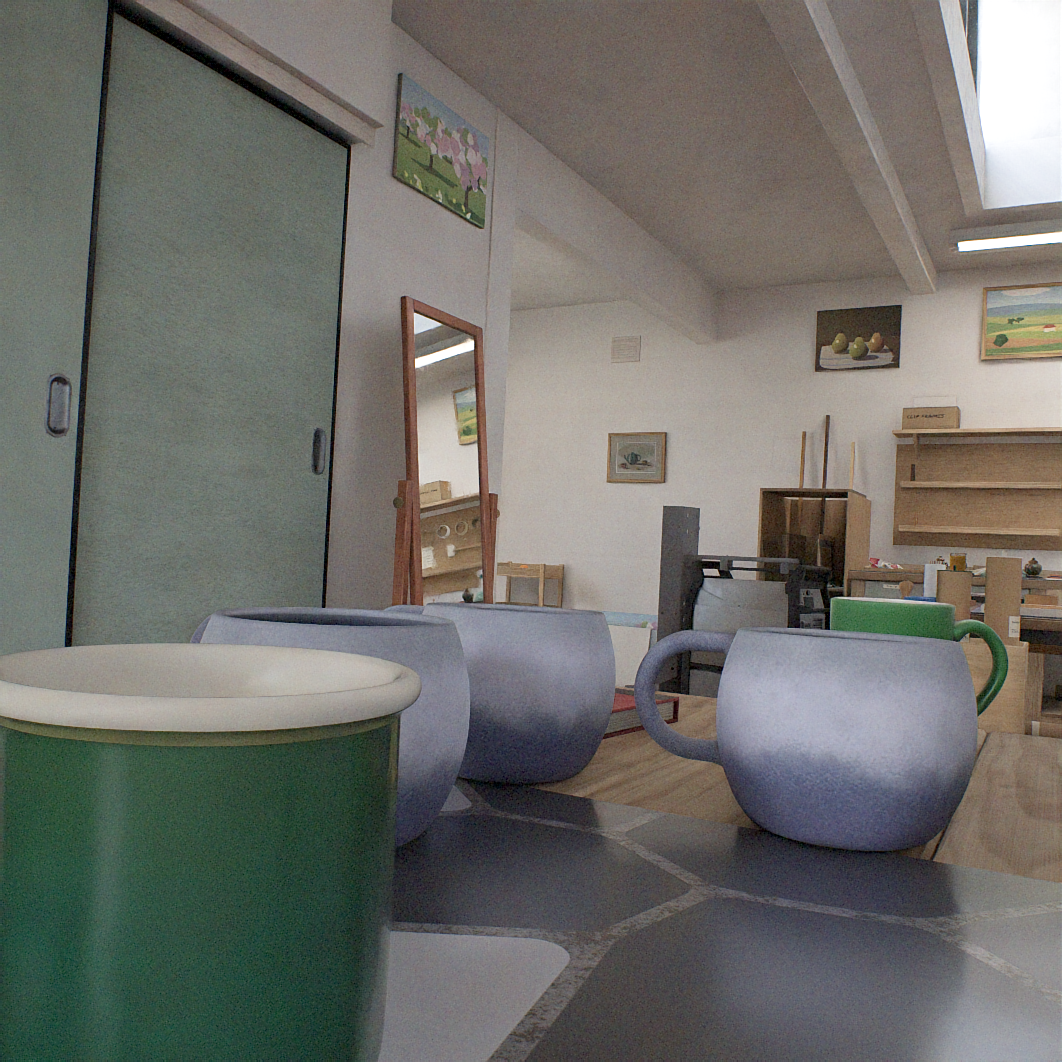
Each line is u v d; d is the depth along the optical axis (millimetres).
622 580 6456
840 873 353
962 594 2297
